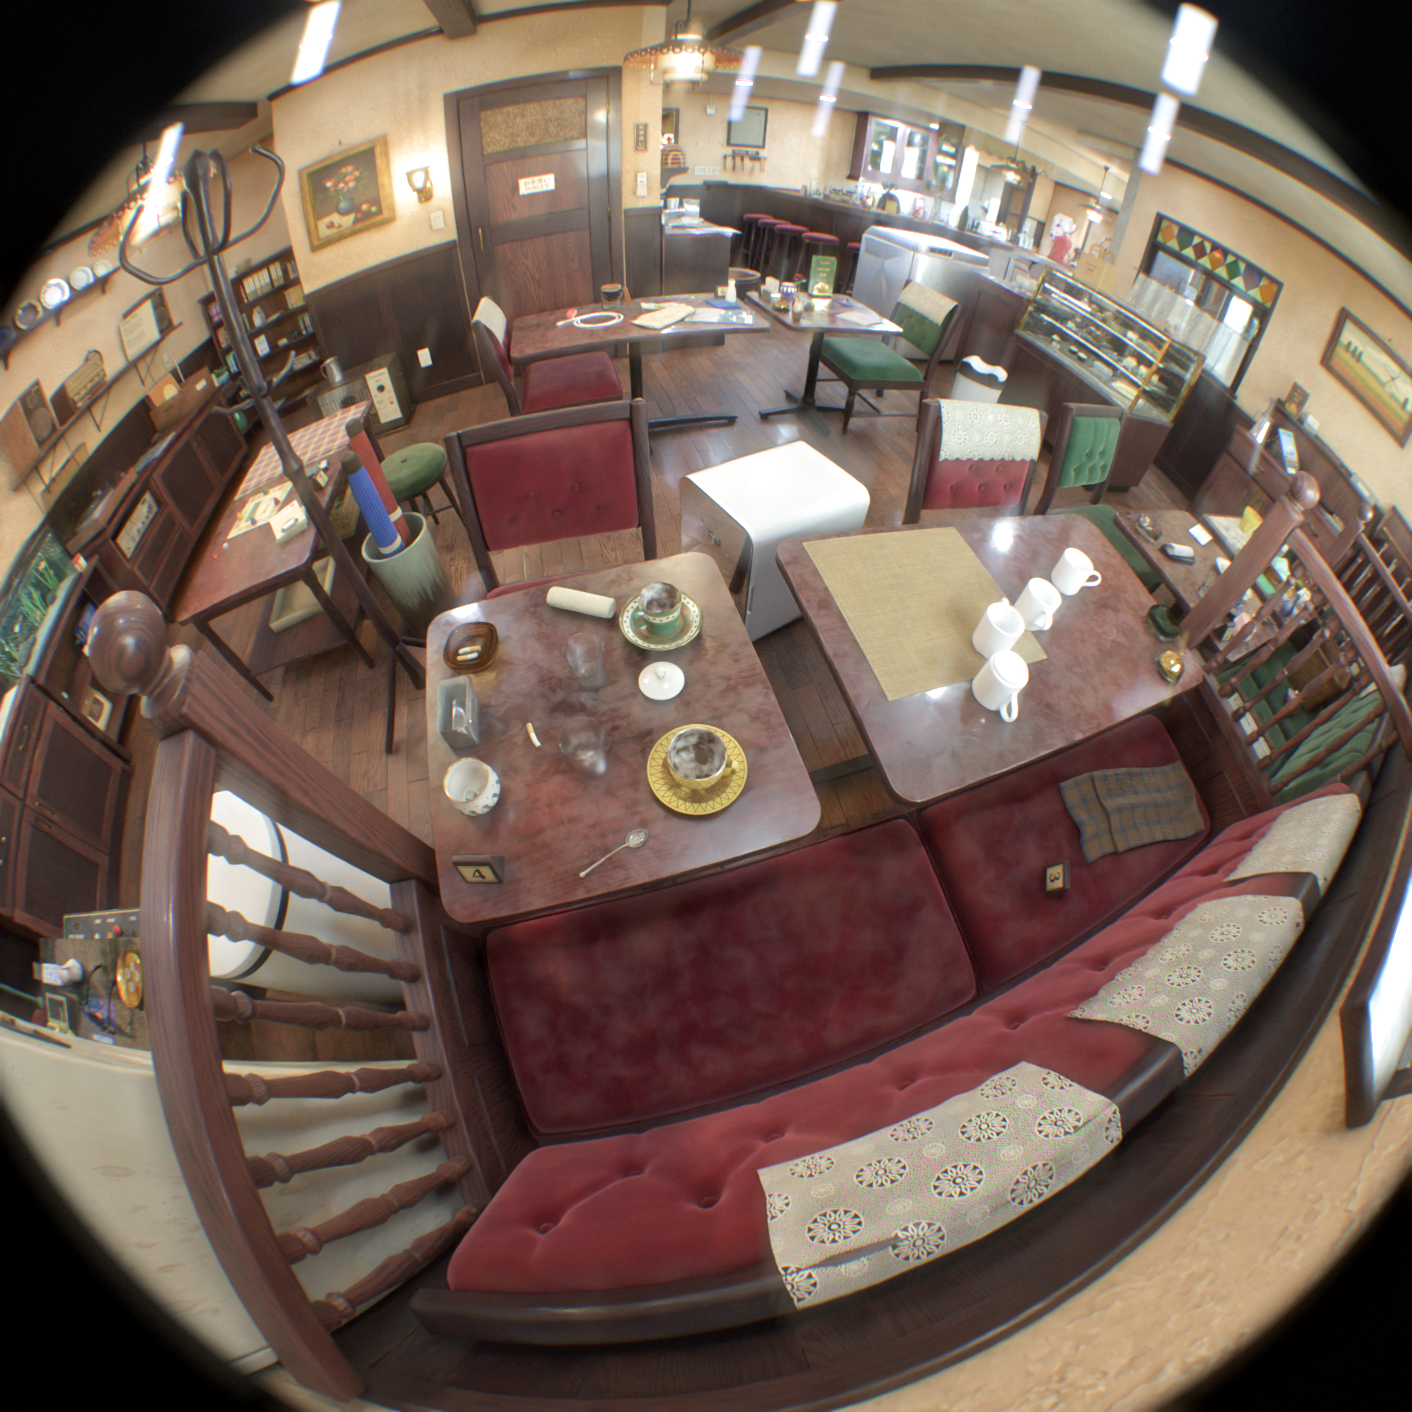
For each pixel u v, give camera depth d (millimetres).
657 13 824
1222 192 938
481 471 1076
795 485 1399
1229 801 982
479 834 728
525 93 1158
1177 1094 319
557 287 2368
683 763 790
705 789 780
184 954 211
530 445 1067
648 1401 118
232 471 2170
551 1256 295
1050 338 2447
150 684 252
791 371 2876
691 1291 244
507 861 711
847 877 941
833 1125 511
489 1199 464
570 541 1955
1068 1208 252
